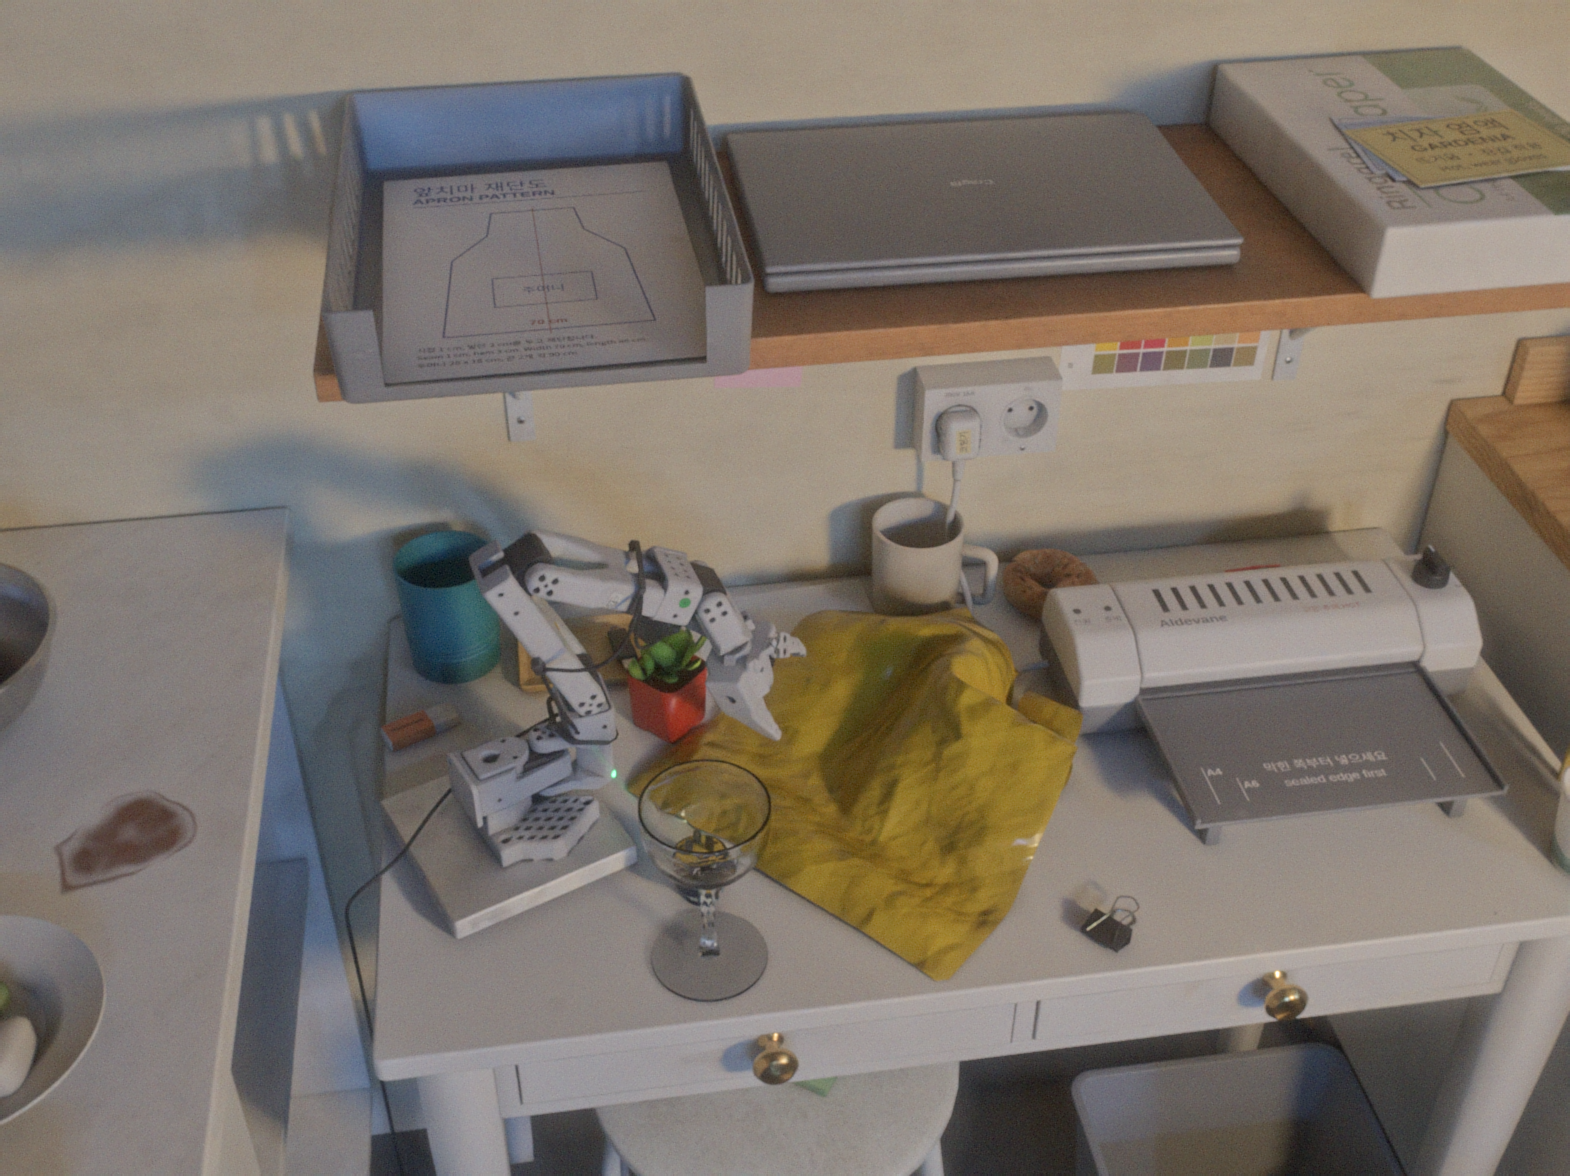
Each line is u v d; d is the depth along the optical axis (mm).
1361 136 1243
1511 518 1535
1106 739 1440
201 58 1255
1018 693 1487
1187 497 1632
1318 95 1311
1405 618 1440
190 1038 1036
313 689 1610
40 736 1249
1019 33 1337
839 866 1295
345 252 1144
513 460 1496
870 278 1162
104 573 1406
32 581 1264
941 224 1199
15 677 1177
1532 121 1272
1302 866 1326
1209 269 1195
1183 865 1326
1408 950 1278
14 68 1239
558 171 1299
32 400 1394
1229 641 1420
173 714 1268
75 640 1337
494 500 1517
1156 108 1391
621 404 1479
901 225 1197
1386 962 1346
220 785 1209
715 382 1479
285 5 1241
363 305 1144
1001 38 1337
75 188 1297
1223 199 1285
